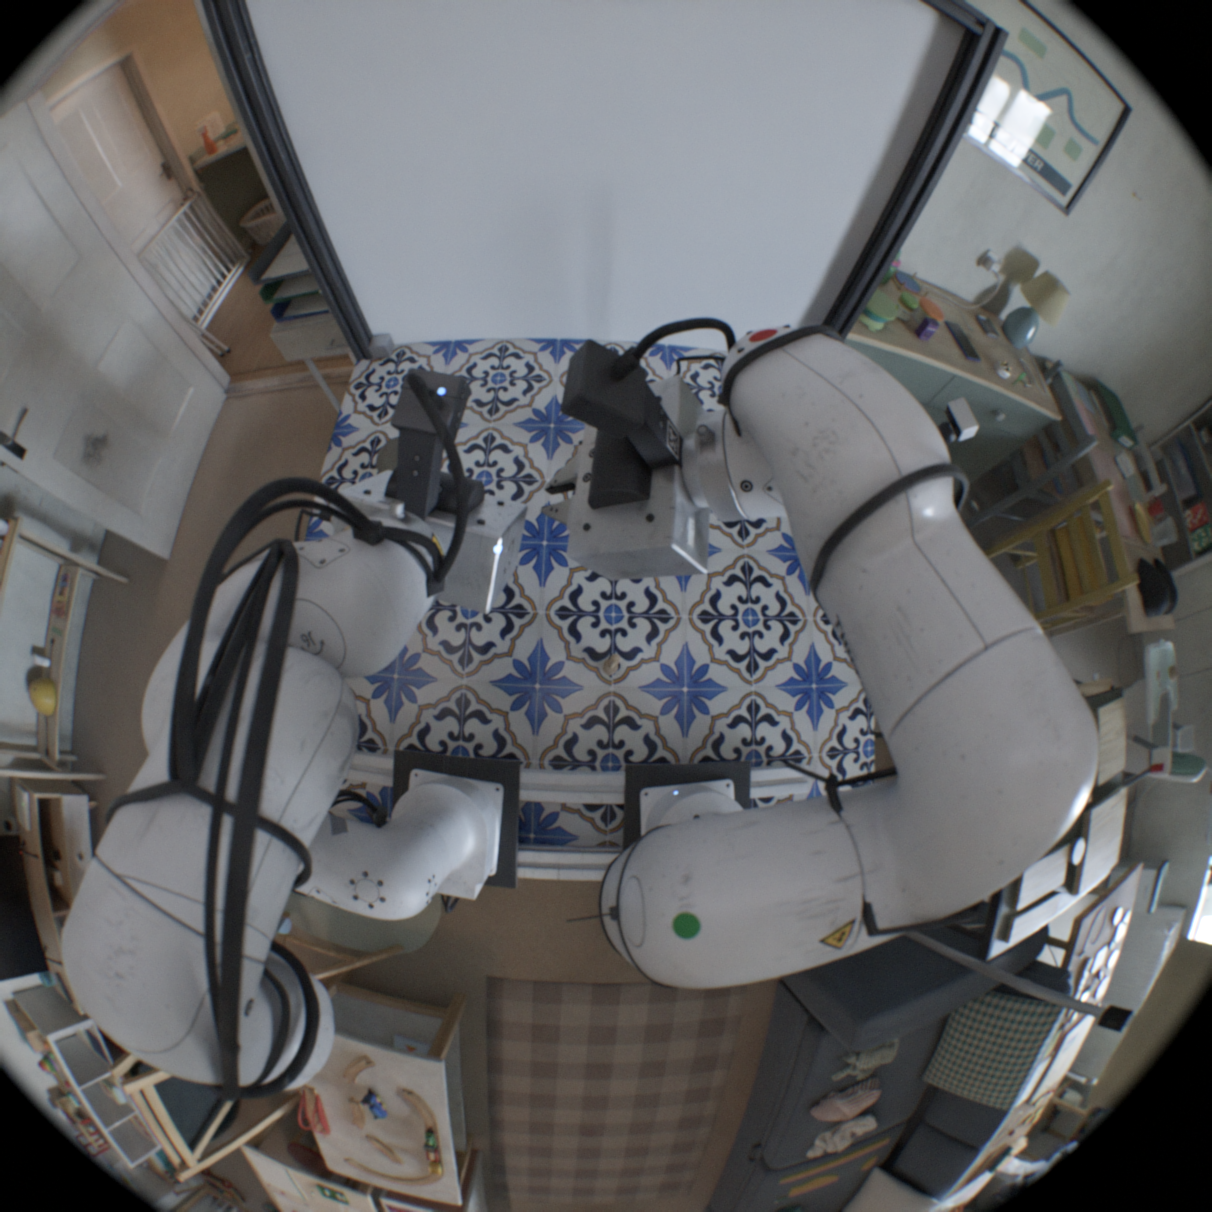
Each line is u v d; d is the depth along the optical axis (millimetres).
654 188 515
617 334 825
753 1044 1043
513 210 561
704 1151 825
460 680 650
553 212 566
